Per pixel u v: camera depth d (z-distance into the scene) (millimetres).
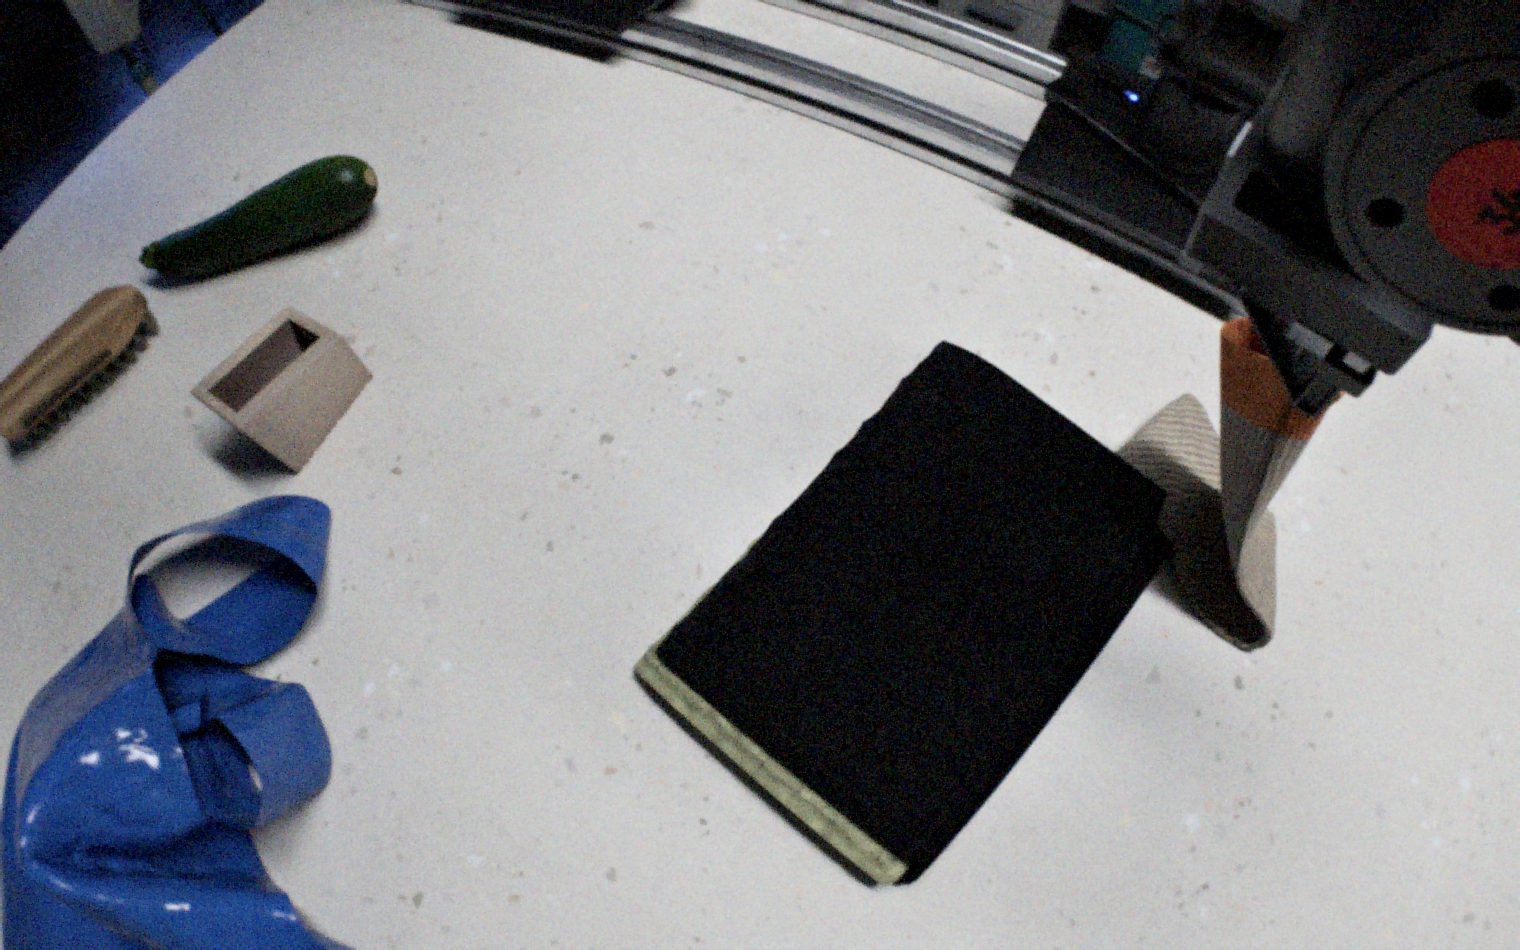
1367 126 80
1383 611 345
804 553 334
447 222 449
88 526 354
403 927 278
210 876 254
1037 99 514
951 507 344
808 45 533
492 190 461
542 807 306
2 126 1894
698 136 483
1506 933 255
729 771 315
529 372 400
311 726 301
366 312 418
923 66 525
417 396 393
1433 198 81
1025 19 1611
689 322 415
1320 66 134
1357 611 345
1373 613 345
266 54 551
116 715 235
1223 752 316
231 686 315
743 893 292
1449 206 80
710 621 321
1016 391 373
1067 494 348
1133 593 343
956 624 321
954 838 295
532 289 425
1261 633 331
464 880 289
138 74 1217
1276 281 168
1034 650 316
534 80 513
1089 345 415
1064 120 451
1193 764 314
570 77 514
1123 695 329
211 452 377
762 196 458
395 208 456
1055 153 436
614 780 312
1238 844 296
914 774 293
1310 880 285
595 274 430
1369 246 97
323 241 444
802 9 549
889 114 456
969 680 310
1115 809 306
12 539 347
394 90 514
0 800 277
